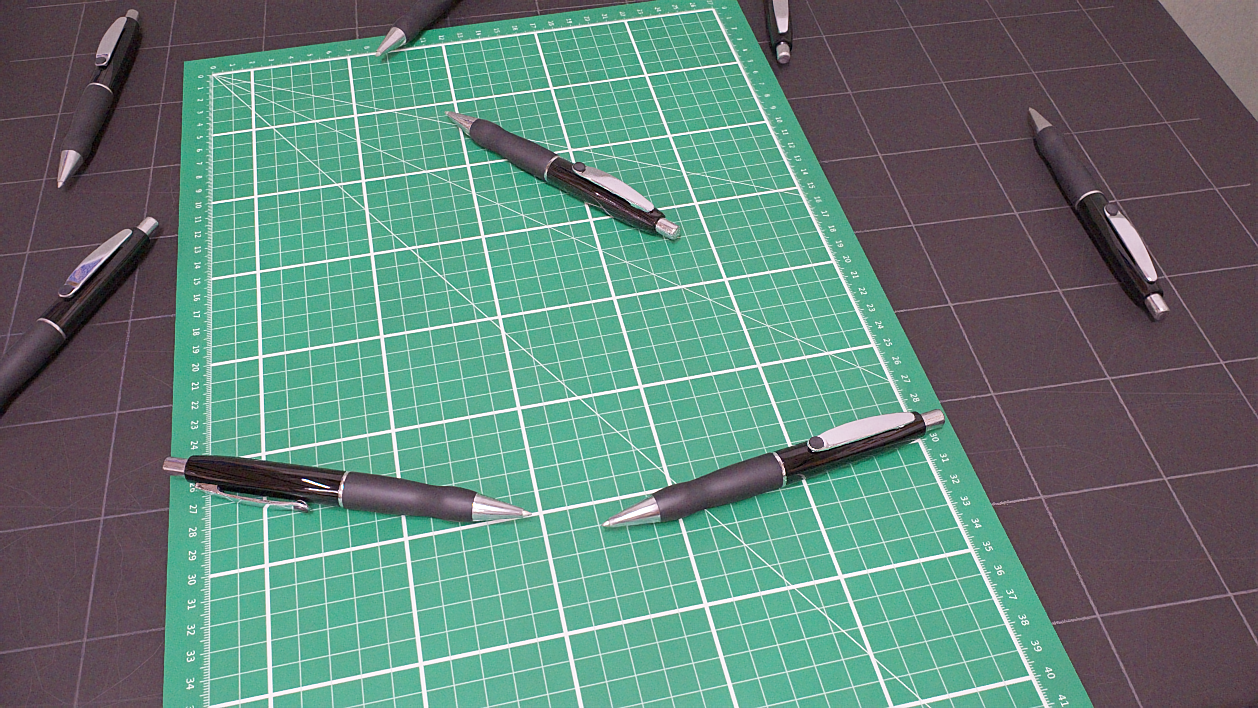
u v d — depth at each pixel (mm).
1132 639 399
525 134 569
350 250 517
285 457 445
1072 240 526
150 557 420
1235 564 418
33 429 457
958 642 395
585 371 472
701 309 494
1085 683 389
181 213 532
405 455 445
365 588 409
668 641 396
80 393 469
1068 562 419
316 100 586
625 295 499
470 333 485
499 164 554
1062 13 641
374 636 397
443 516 418
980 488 436
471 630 398
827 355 478
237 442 449
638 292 501
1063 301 501
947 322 494
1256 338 488
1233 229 530
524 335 485
